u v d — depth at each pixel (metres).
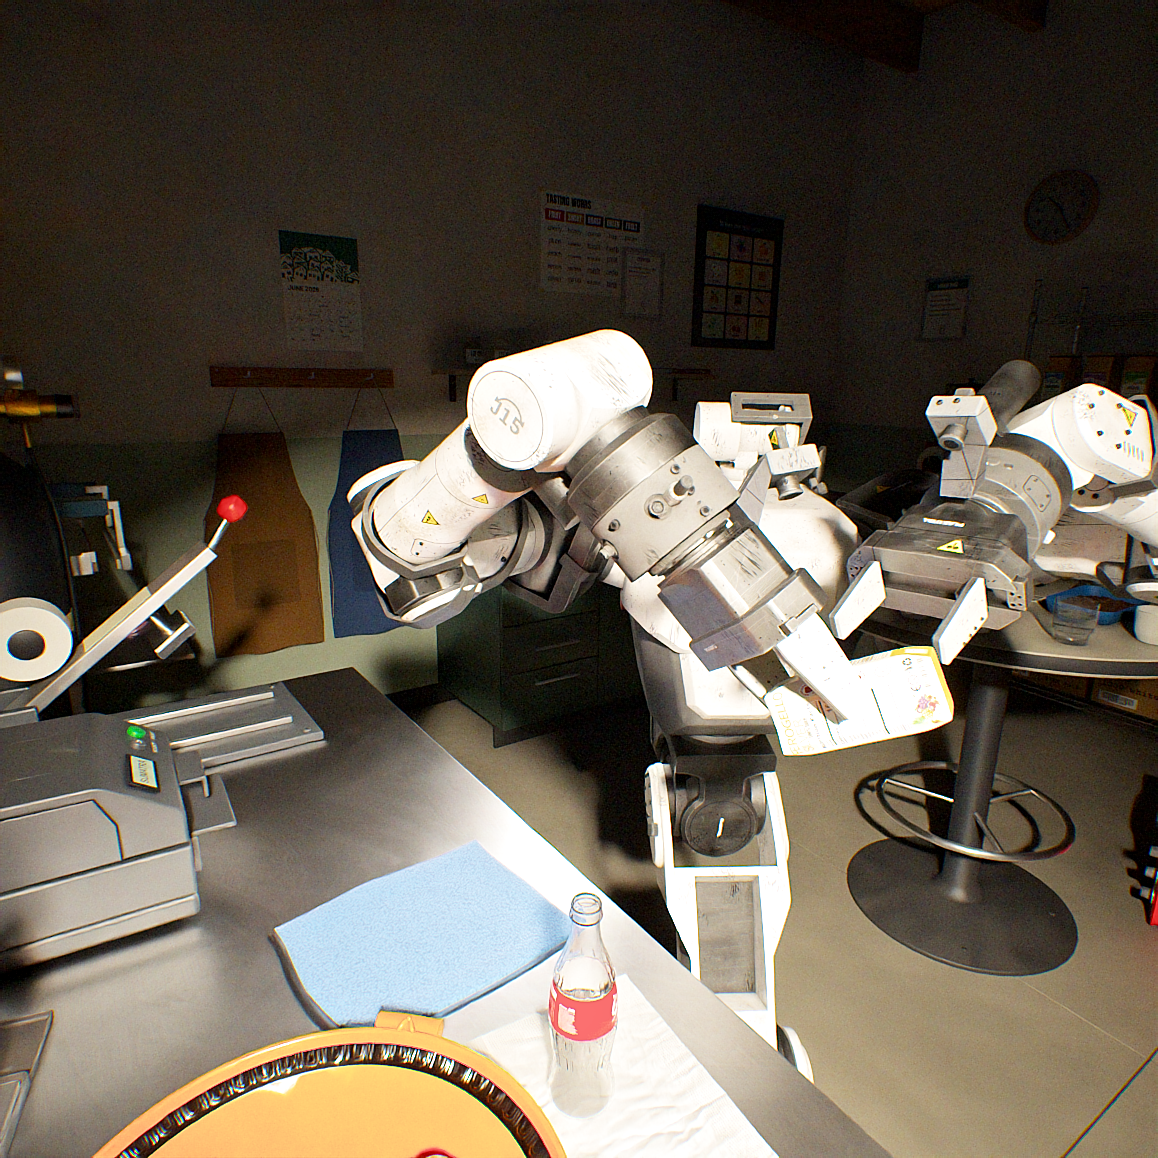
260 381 2.778
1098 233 3.371
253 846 0.911
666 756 1.122
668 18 3.421
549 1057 0.634
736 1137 0.568
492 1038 0.651
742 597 0.444
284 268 2.758
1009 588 0.501
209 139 2.547
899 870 2.316
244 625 2.895
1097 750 3.161
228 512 1.127
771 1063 0.632
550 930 0.775
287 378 2.828
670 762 1.081
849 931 2.099
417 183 2.958
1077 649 1.573
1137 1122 1.568
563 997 0.555
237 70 2.549
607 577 0.939
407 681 3.399
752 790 1.042
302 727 1.186
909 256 4.089
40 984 0.702
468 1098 0.547
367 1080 0.565
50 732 0.817
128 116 2.413
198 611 2.845
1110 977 1.950
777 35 3.784
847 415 4.530
